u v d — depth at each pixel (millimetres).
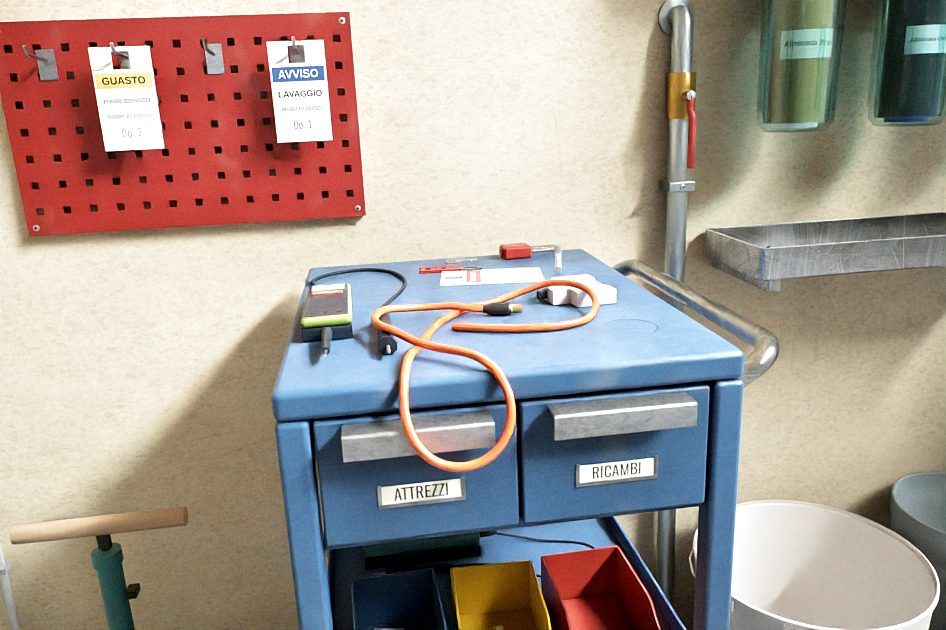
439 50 1158
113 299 1188
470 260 1156
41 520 1267
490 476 707
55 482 1253
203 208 1152
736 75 1234
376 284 1034
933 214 1341
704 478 741
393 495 697
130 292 1188
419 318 861
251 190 1155
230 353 1237
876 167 1312
